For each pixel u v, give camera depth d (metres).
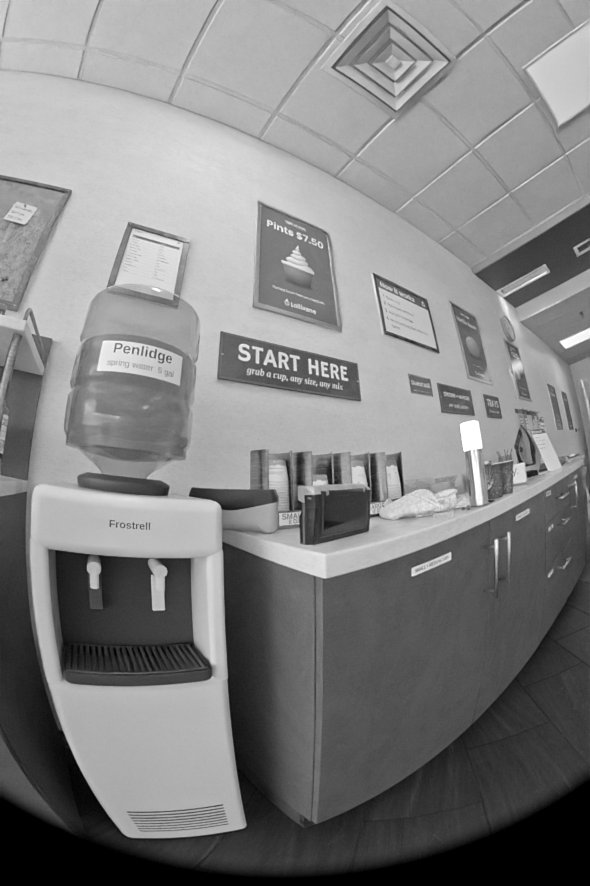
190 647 0.412
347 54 1.233
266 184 1.643
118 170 1.167
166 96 1.454
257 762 0.338
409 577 0.493
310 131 1.754
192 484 0.909
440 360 1.915
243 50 1.239
